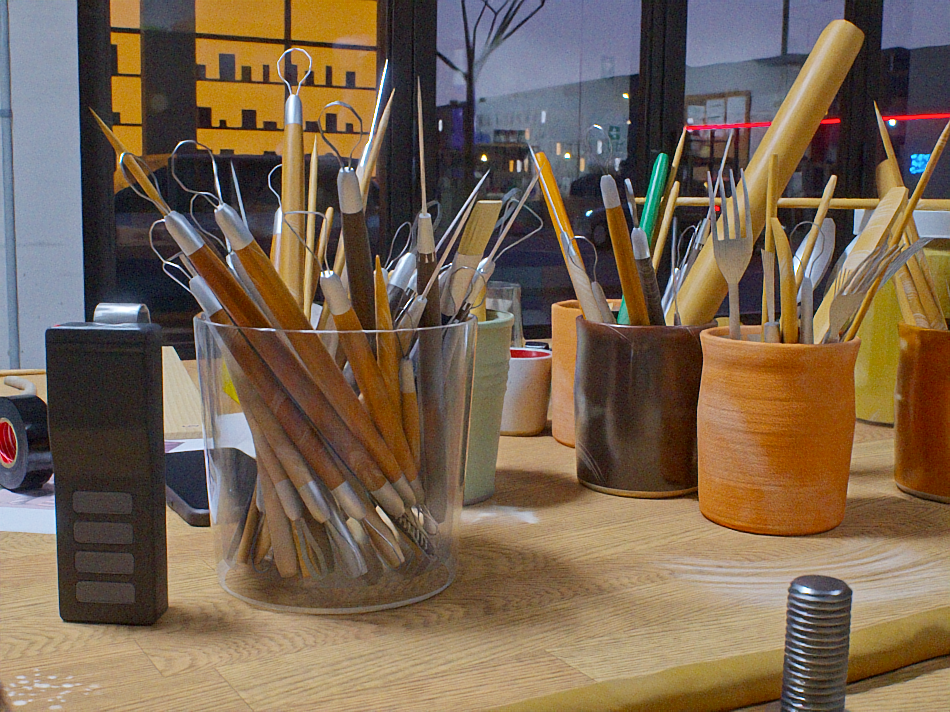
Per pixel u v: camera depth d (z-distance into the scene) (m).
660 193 0.797
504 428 0.896
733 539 0.640
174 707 0.423
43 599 0.531
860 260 0.674
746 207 0.638
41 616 0.510
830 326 0.627
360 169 0.629
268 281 0.486
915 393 0.724
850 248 0.706
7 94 2.049
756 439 0.639
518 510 0.693
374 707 0.427
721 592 0.555
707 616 0.523
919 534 0.653
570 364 0.850
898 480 0.749
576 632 0.502
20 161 2.091
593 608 0.532
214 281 0.493
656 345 0.705
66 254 2.152
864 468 0.811
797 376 0.631
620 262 0.695
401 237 2.688
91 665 0.459
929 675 0.460
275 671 0.457
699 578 0.575
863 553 0.618
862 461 0.832
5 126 2.053
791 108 0.743
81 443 0.490
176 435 0.865
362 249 0.504
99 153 2.328
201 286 0.520
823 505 0.646
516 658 0.474
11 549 0.603
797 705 0.368
